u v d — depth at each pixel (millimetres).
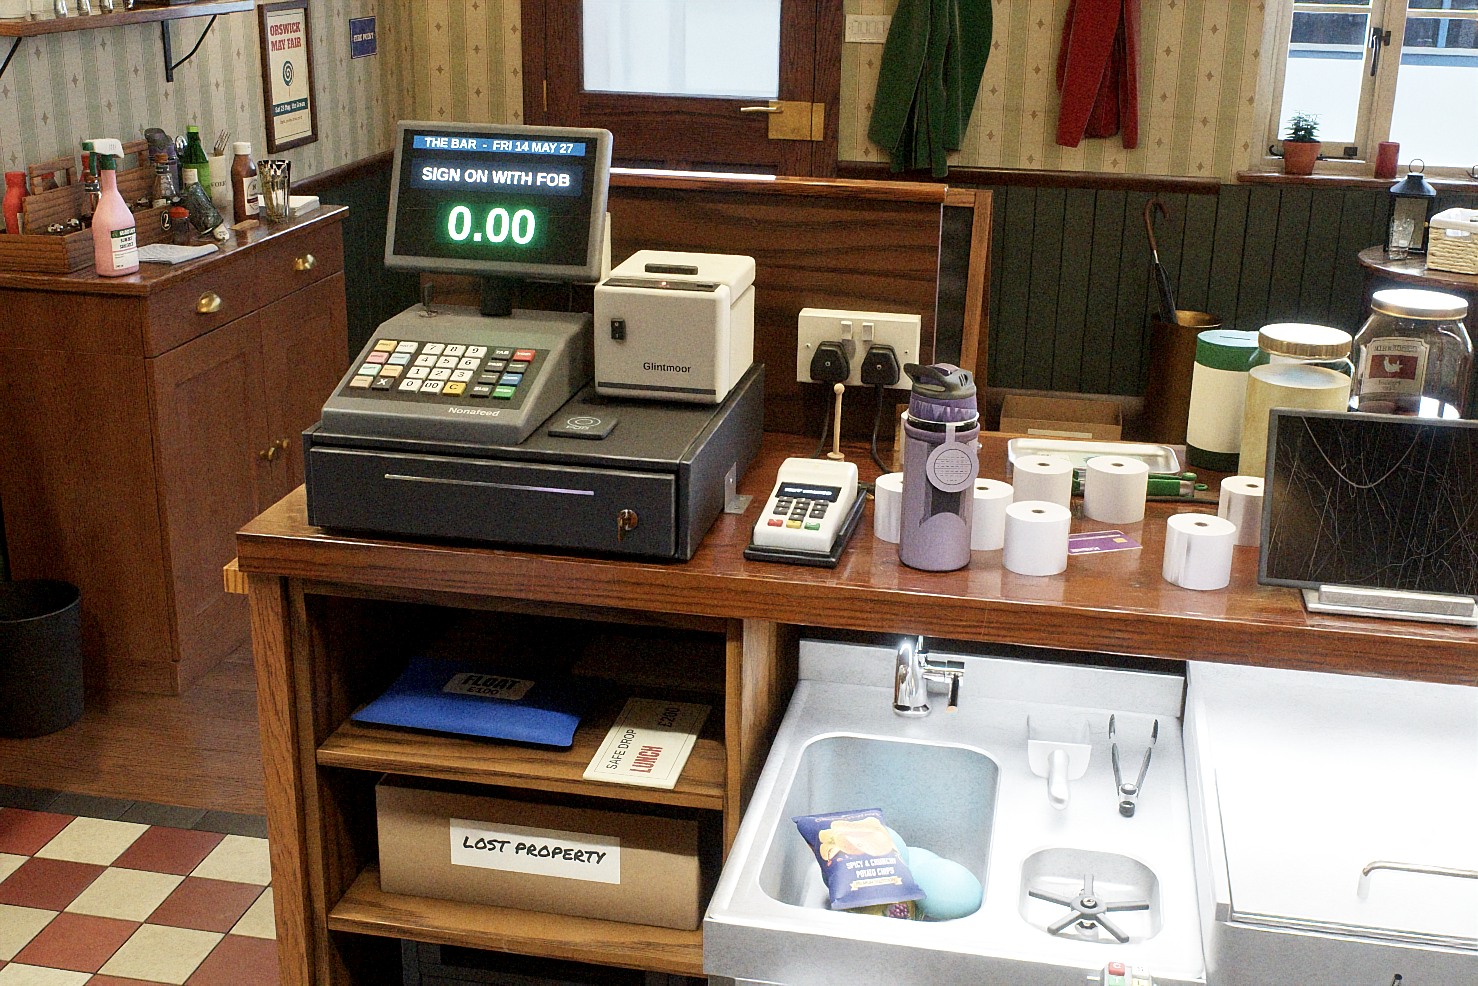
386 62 5623
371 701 2028
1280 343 1904
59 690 3594
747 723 1832
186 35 4367
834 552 1753
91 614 3769
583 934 1951
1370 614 1643
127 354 3553
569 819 1945
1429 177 5376
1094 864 1690
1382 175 5363
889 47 5447
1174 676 1947
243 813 3315
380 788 1980
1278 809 1621
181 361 3663
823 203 2088
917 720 1942
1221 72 5373
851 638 2205
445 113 5887
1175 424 5367
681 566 1741
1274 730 1794
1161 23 5361
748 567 1742
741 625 1761
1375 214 5418
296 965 1987
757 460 2080
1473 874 1451
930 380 1703
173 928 2939
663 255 2005
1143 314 5652
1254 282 5553
